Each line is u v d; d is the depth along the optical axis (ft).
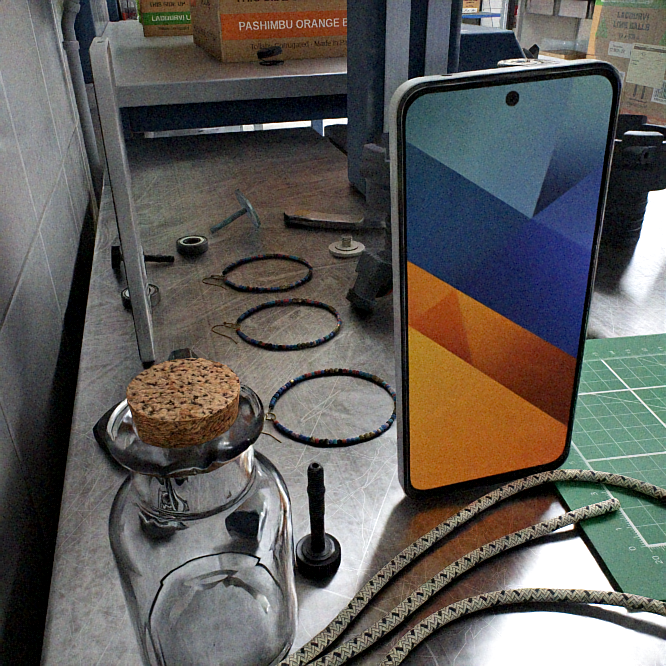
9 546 0.985
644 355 1.208
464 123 0.653
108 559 0.817
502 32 2.263
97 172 2.675
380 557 0.813
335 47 3.624
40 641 1.073
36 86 1.839
